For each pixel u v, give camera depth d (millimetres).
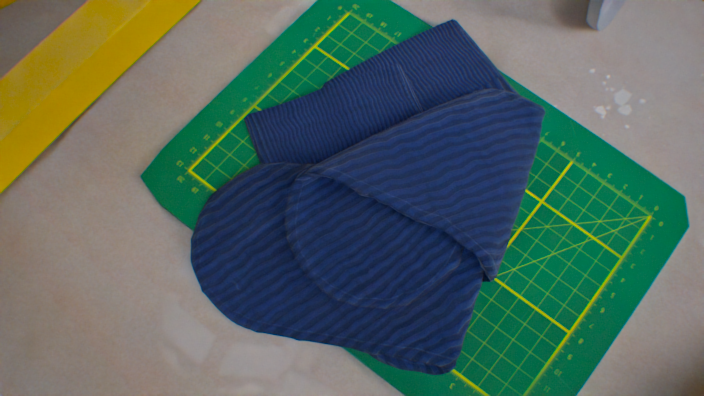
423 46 458
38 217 417
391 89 441
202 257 404
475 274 393
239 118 440
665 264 421
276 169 419
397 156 407
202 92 450
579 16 483
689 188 439
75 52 402
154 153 434
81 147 434
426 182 404
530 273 412
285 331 391
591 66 468
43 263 407
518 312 403
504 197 402
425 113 420
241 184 418
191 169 427
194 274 408
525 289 408
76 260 408
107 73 420
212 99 449
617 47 475
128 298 402
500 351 395
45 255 408
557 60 469
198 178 425
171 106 446
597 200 430
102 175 428
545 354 395
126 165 431
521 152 418
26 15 468
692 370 398
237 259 403
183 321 398
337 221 404
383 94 439
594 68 468
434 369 386
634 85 465
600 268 414
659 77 468
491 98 425
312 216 405
